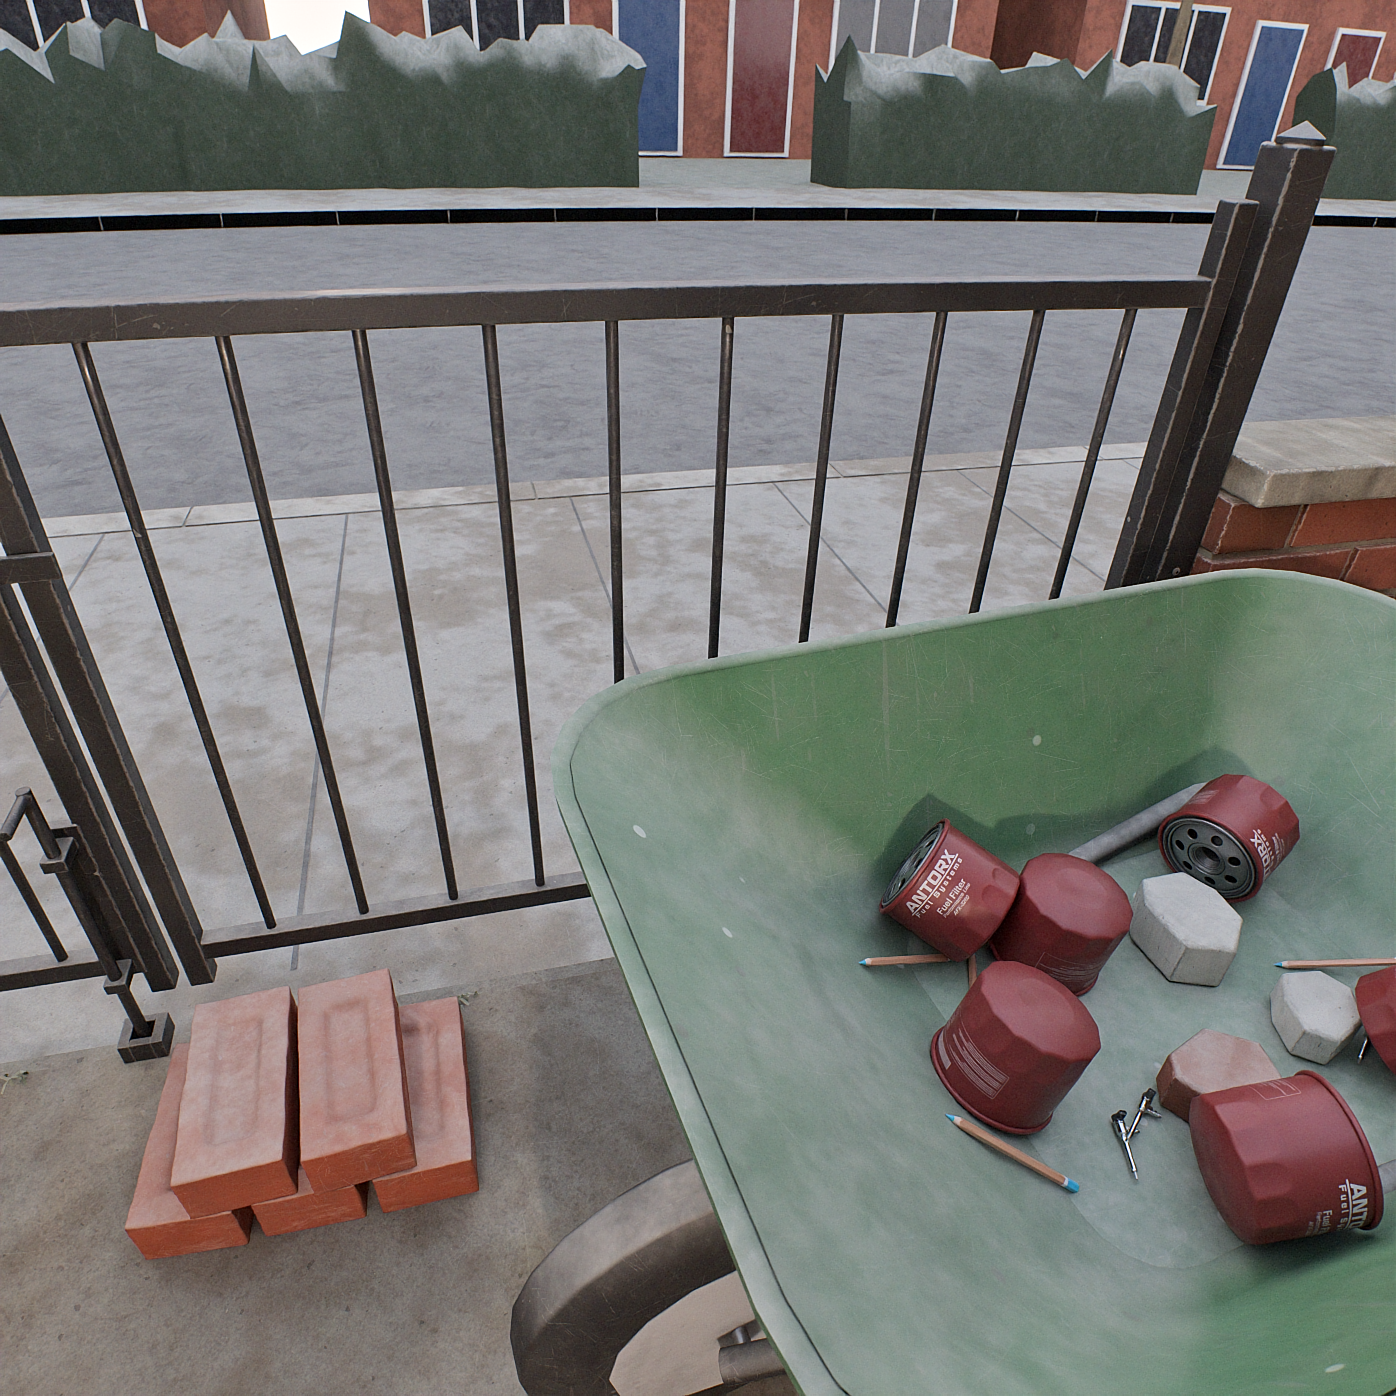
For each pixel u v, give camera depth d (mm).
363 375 783
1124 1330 515
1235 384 984
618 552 936
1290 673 945
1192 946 781
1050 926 755
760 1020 560
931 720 849
